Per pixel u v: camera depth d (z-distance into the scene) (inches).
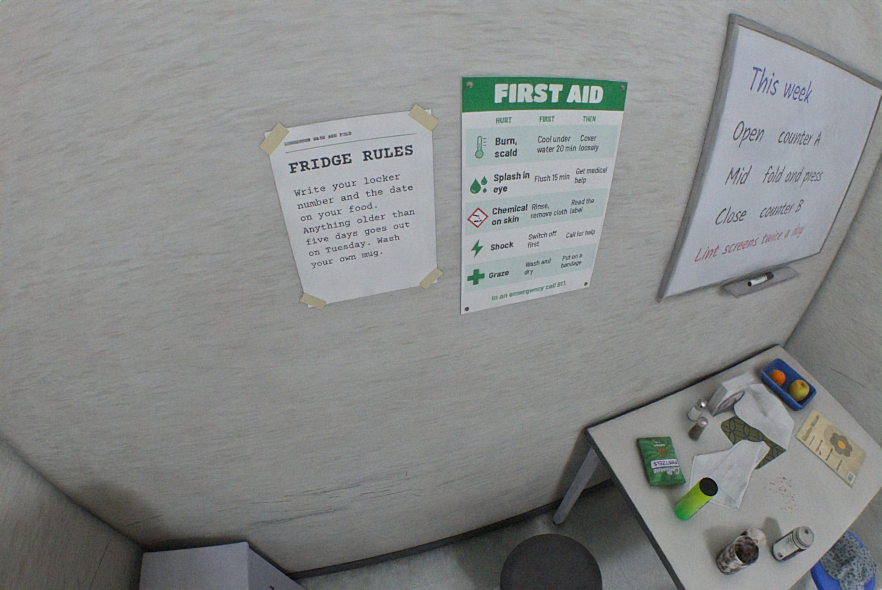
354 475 37.05
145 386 23.29
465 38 16.60
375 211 21.01
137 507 31.65
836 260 44.37
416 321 26.85
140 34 12.05
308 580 53.79
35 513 22.68
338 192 19.72
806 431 38.89
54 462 24.76
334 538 46.12
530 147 21.15
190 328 21.84
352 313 24.88
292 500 37.27
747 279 36.26
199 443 28.24
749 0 17.63
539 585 38.75
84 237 16.29
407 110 18.17
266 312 22.90
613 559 54.56
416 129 18.83
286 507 37.92
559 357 34.41
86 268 17.26
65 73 11.53
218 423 27.45
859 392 42.13
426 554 57.88
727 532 31.38
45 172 13.58
